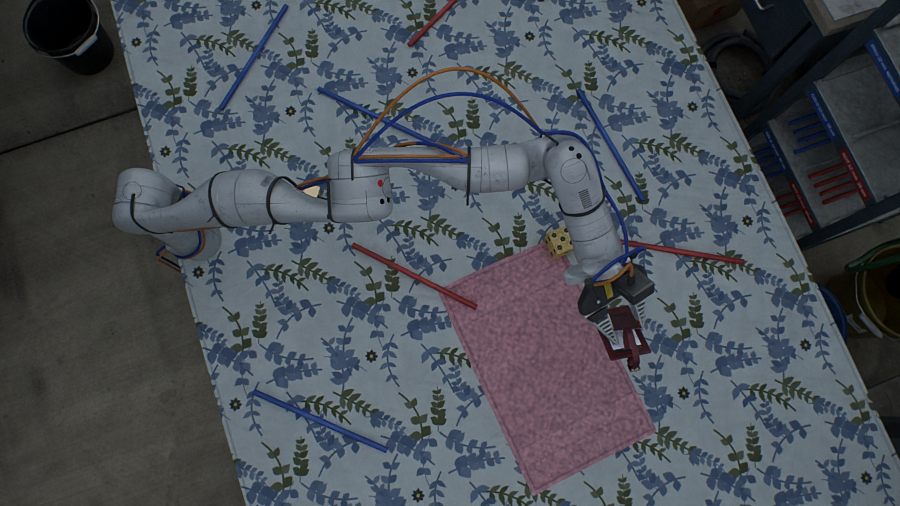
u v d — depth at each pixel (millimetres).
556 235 1343
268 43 1491
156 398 2010
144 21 1498
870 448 1309
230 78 1469
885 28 1273
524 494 1276
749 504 1280
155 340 2051
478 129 1453
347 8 1517
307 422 1298
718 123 1470
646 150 1450
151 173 1074
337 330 1342
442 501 1269
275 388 1312
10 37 2288
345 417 1302
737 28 2123
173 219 1036
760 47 2058
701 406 1322
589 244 974
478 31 1510
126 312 2070
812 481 1292
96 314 2066
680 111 1474
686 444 1304
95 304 2073
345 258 1378
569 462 1288
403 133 1447
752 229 1413
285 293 1358
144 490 1946
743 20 2131
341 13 1513
